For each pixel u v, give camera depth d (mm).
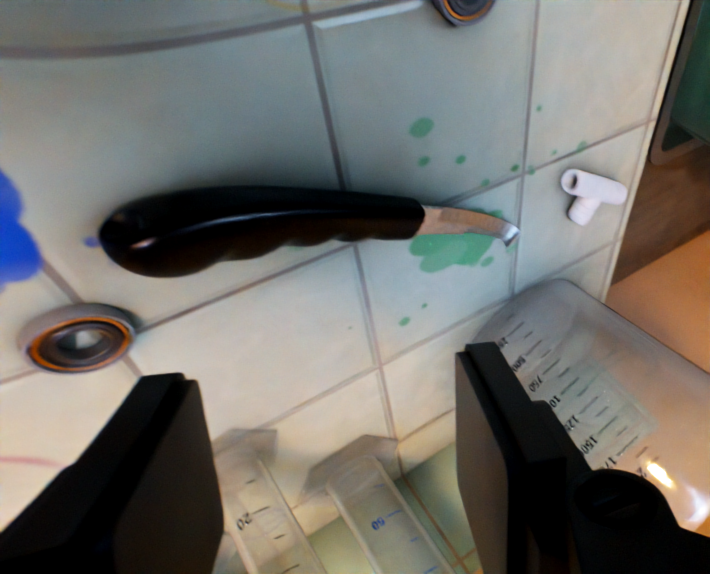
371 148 254
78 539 57
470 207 322
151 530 68
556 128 326
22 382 225
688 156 578
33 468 254
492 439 77
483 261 364
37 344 211
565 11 275
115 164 194
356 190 264
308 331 304
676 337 635
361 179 262
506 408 80
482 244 350
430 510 475
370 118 244
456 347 411
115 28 173
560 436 88
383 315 335
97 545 58
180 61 186
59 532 57
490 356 96
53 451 254
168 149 201
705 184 647
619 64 325
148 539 67
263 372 303
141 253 194
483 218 326
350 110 236
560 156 345
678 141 498
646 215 603
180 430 80
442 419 471
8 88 170
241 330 275
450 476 496
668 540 61
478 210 328
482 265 366
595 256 458
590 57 306
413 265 323
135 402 79
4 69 168
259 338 285
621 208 434
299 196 230
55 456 256
